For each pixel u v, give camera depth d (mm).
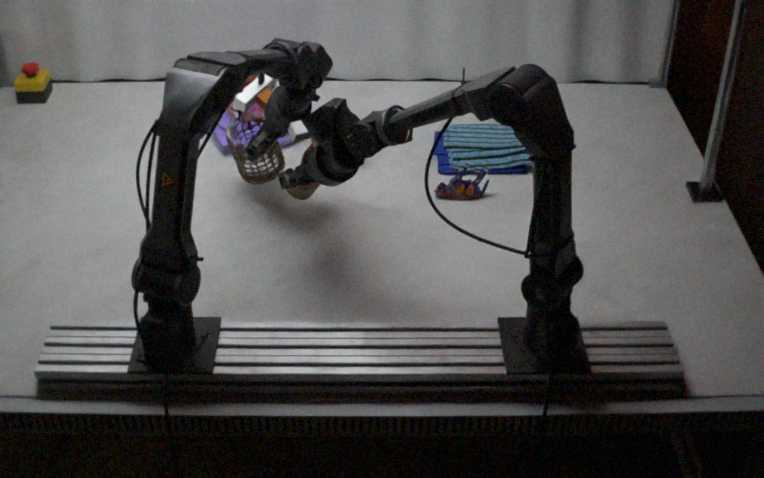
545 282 1437
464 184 1939
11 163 2052
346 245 1833
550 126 1333
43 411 1486
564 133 1351
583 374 1512
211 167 2044
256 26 2285
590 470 2349
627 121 2224
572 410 1506
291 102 1716
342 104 1571
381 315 1676
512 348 1544
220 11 2271
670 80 2419
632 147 2132
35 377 1503
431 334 1577
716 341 1630
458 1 2252
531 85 1336
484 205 1944
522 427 1516
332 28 2297
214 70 1402
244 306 1690
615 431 1525
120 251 1810
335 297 1713
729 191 2400
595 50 2339
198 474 2326
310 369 1510
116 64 2342
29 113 2226
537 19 2289
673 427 1527
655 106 2285
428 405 1513
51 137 2139
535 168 1373
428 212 1922
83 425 1502
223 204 1936
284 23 2277
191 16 2269
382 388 1521
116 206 1927
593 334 1581
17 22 2264
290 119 1750
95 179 2004
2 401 1501
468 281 1753
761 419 1523
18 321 1648
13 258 1788
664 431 1526
